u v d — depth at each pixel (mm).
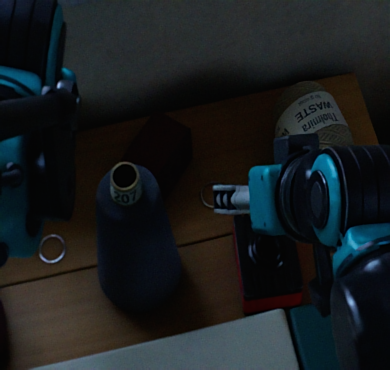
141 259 857
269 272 926
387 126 1299
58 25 585
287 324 856
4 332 870
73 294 931
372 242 608
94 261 956
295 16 1073
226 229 996
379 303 573
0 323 861
